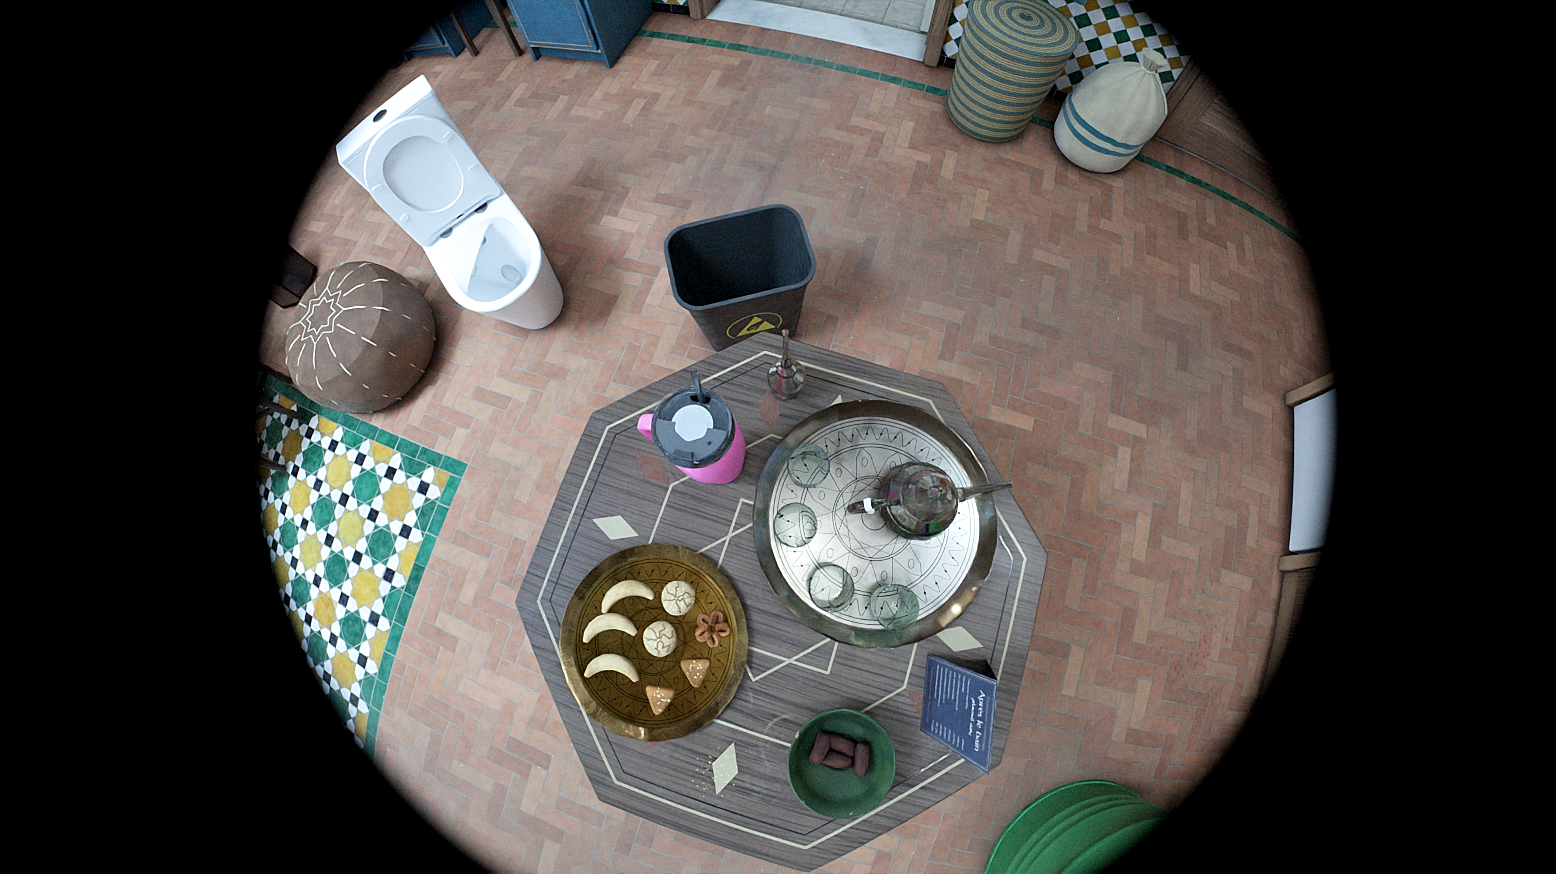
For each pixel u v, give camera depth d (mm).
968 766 602
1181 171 1785
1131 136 1544
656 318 1569
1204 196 1754
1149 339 1566
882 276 1616
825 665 639
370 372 1275
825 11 2001
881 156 1757
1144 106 1447
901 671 637
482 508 1398
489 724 1232
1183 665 1281
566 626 640
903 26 1978
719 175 1727
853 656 642
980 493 625
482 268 1377
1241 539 1381
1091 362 1539
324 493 1399
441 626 1302
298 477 1411
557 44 1793
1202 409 1499
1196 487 1428
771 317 1335
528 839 1145
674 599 640
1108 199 1726
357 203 1722
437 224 1217
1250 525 1393
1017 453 1456
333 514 1381
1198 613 1322
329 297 1244
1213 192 1762
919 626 646
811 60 1902
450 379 1510
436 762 1192
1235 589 1338
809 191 1709
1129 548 1378
